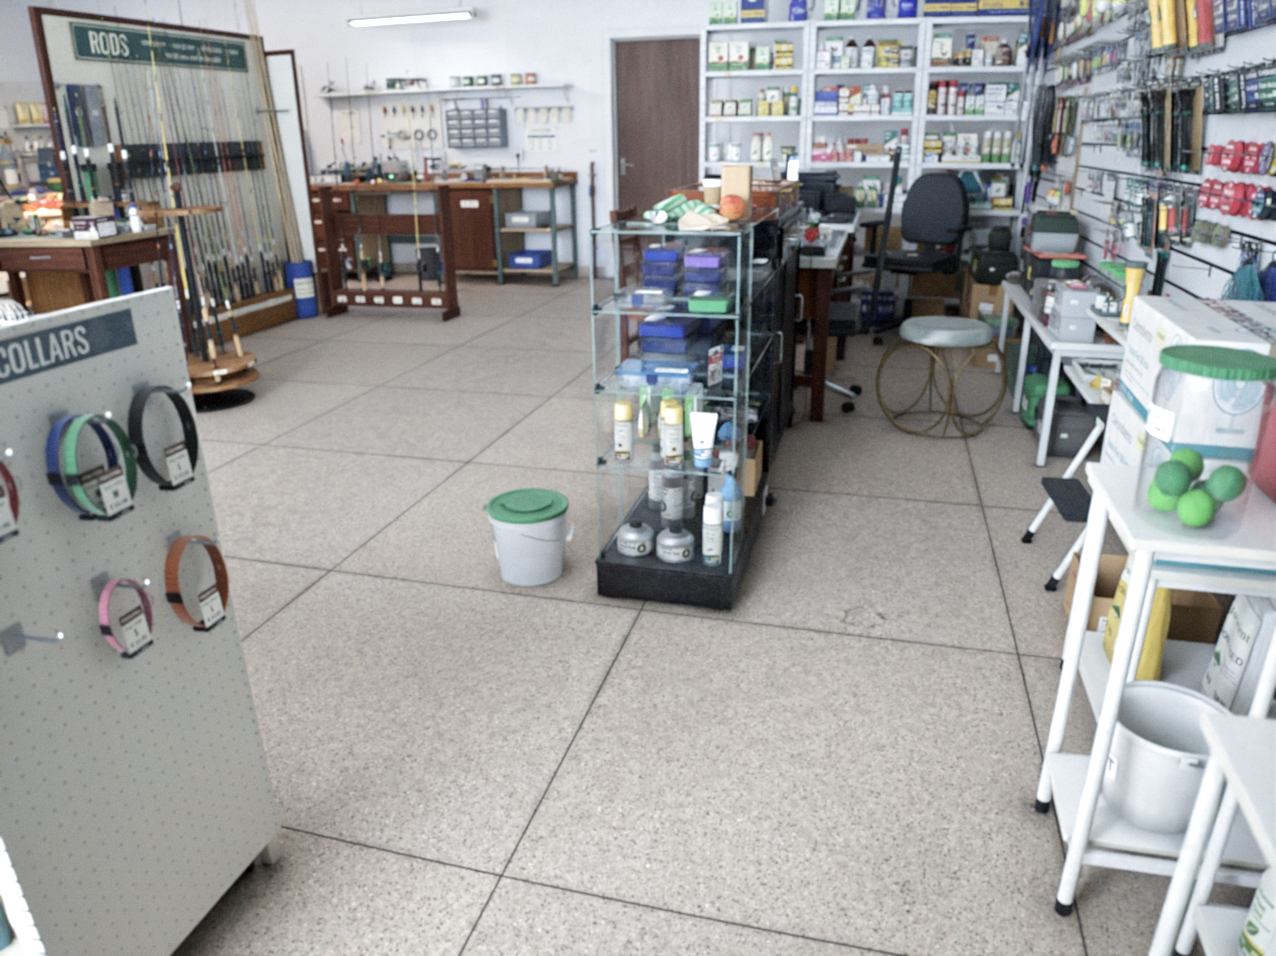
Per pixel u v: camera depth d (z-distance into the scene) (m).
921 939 1.434
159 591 1.270
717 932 1.458
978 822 1.683
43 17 4.499
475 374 4.988
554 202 7.651
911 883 1.547
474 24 7.880
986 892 1.521
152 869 1.288
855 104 5.998
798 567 2.710
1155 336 1.676
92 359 1.123
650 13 7.466
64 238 4.239
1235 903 1.472
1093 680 1.912
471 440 3.895
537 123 8.047
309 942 1.442
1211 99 2.378
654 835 1.671
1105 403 2.773
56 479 1.052
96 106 4.835
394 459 3.678
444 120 8.263
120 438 1.118
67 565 1.110
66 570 1.109
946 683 2.121
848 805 1.737
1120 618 1.943
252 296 6.232
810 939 1.441
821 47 5.992
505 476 3.475
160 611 1.274
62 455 1.090
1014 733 1.935
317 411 4.353
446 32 7.969
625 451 2.410
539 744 1.932
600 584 2.531
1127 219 3.512
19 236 4.416
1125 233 3.174
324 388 4.760
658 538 2.505
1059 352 3.323
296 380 4.932
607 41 7.625
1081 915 1.466
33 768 1.077
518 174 8.211
